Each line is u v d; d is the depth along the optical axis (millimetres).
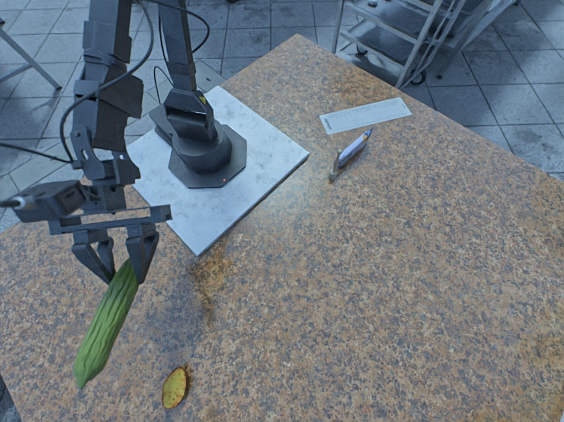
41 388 436
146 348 462
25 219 224
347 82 758
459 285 505
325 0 2233
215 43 1982
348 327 474
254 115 685
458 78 1791
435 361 450
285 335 469
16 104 1714
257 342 465
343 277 514
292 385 436
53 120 1649
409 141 661
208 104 486
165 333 472
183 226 549
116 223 315
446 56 1895
